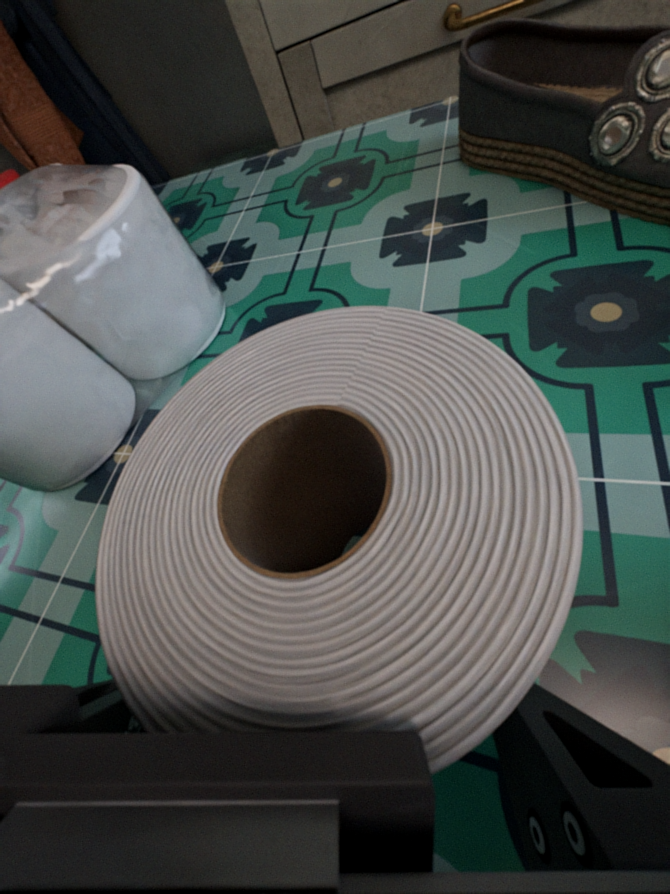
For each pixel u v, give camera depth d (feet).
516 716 0.281
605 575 0.458
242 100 2.930
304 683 0.207
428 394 0.270
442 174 0.970
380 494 0.449
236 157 3.059
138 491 0.312
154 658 0.239
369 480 0.417
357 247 0.934
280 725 0.200
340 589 0.224
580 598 0.455
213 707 0.215
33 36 2.357
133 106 3.105
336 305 0.854
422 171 1.005
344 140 1.238
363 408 0.282
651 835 0.195
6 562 0.792
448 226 0.863
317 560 0.470
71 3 2.610
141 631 0.250
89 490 0.818
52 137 2.316
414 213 0.928
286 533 0.392
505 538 0.207
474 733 0.174
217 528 0.272
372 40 1.381
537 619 0.186
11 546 0.810
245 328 0.919
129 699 0.232
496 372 0.260
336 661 0.206
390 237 0.912
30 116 2.210
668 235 0.664
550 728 0.261
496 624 0.190
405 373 0.286
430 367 0.281
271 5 1.348
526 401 0.243
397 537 0.227
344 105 1.585
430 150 1.043
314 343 0.332
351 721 0.190
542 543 0.201
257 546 0.312
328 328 0.335
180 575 0.261
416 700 0.185
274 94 1.578
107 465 0.838
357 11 1.323
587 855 0.200
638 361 0.572
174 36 2.665
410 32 1.345
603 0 1.216
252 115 3.007
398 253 0.873
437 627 0.198
